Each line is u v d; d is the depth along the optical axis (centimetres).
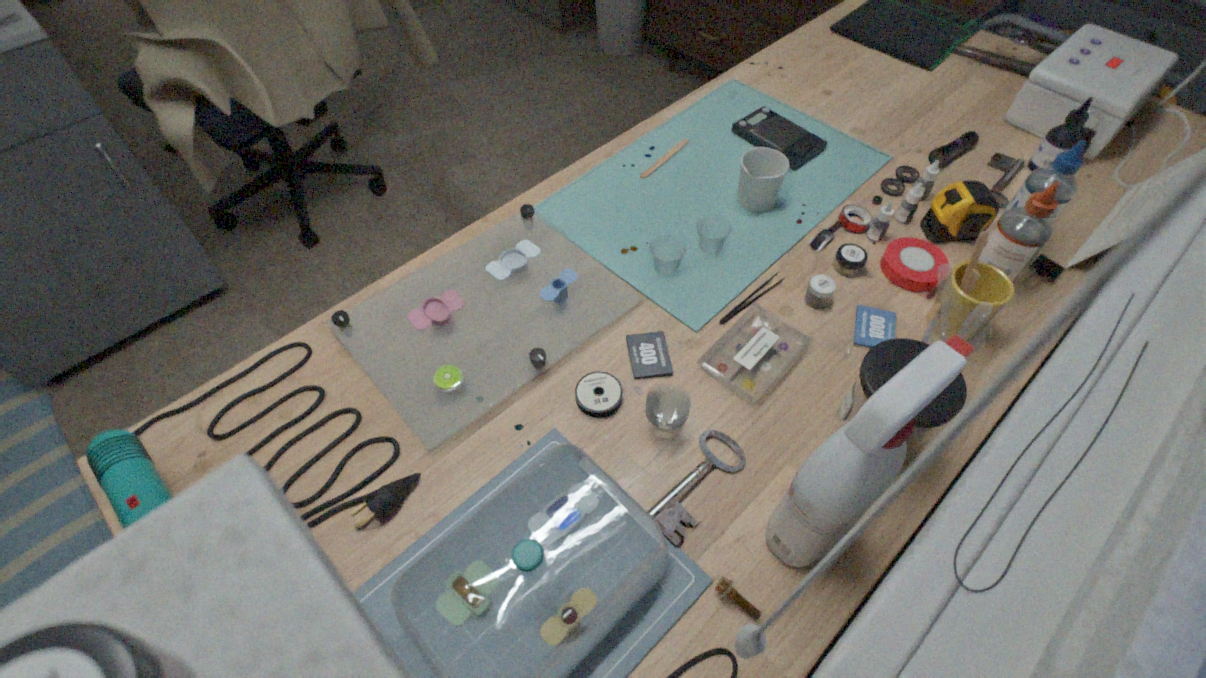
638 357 71.2
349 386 69.6
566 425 66.8
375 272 181.9
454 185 204.6
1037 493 37.3
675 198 87.7
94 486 62.5
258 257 185.3
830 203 87.2
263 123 155.3
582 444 65.5
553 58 250.0
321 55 149.9
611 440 65.7
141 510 54.8
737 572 57.8
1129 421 40.2
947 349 41.0
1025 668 31.8
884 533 60.0
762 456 64.7
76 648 11.6
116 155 135.8
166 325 170.3
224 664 13.6
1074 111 85.0
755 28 199.2
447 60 248.9
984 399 11.0
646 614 55.3
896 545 59.3
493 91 236.3
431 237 190.5
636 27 243.2
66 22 265.4
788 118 98.9
